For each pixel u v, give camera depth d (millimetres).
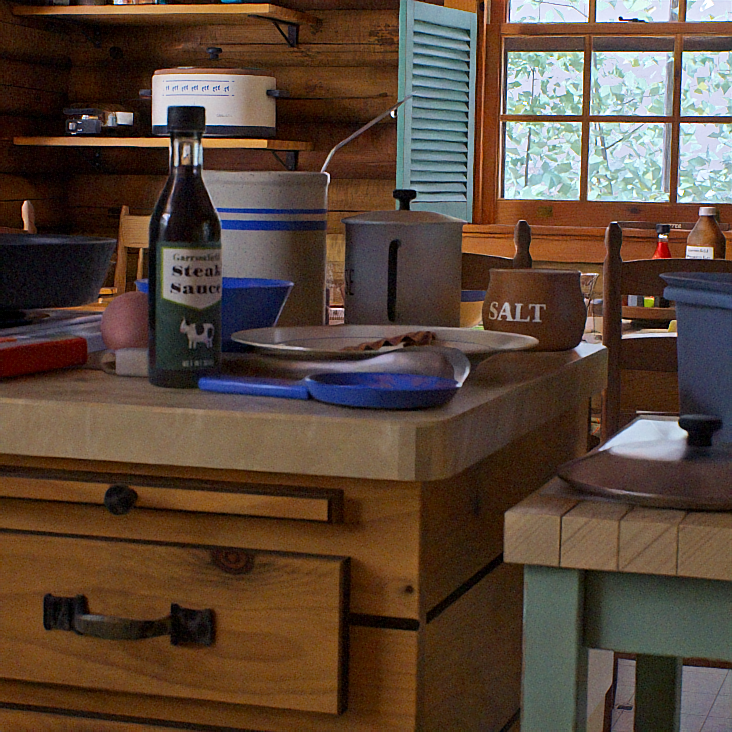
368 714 1315
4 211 4995
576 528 1252
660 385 3516
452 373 1409
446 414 1304
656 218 4877
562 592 1270
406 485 1291
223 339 1708
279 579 1304
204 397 1377
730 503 1261
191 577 1324
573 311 1781
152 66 5267
